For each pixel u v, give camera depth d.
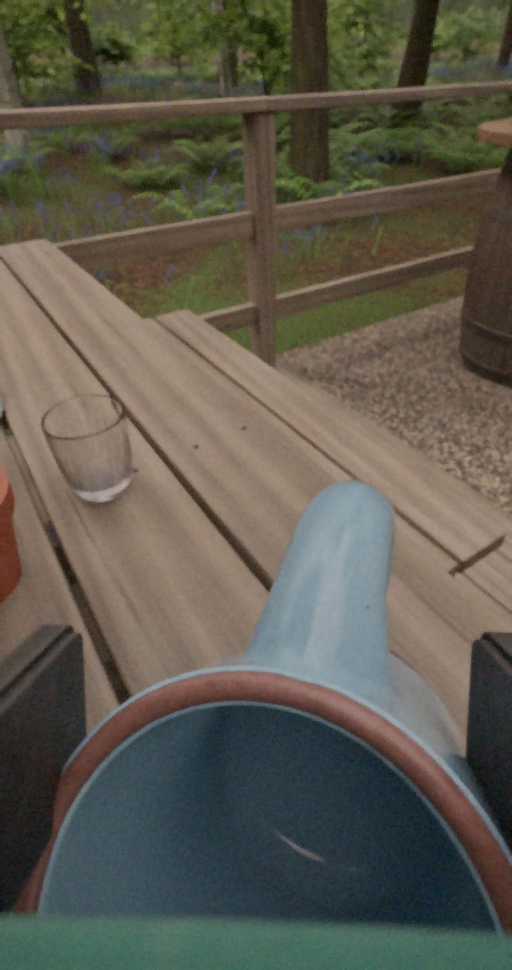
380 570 0.093
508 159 1.819
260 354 2.239
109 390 0.725
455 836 0.067
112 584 0.435
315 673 0.079
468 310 2.126
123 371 0.743
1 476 0.397
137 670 0.372
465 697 0.351
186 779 0.135
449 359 2.353
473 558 0.844
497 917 0.064
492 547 0.870
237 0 8.428
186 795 0.135
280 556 0.456
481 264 1.976
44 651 0.082
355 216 2.151
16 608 0.417
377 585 0.091
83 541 0.476
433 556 0.834
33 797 0.075
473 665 0.091
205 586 0.432
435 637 0.388
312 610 0.085
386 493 0.958
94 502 0.519
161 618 0.407
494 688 0.082
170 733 0.112
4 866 0.067
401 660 0.148
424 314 2.782
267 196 1.850
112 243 1.662
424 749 0.071
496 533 0.871
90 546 0.471
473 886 0.099
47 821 0.080
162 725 0.096
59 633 0.088
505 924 0.063
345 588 0.087
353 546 0.092
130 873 0.105
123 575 0.443
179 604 0.418
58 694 0.083
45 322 0.898
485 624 0.396
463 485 1.648
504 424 1.923
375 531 0.097
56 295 1.008
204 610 0.412
